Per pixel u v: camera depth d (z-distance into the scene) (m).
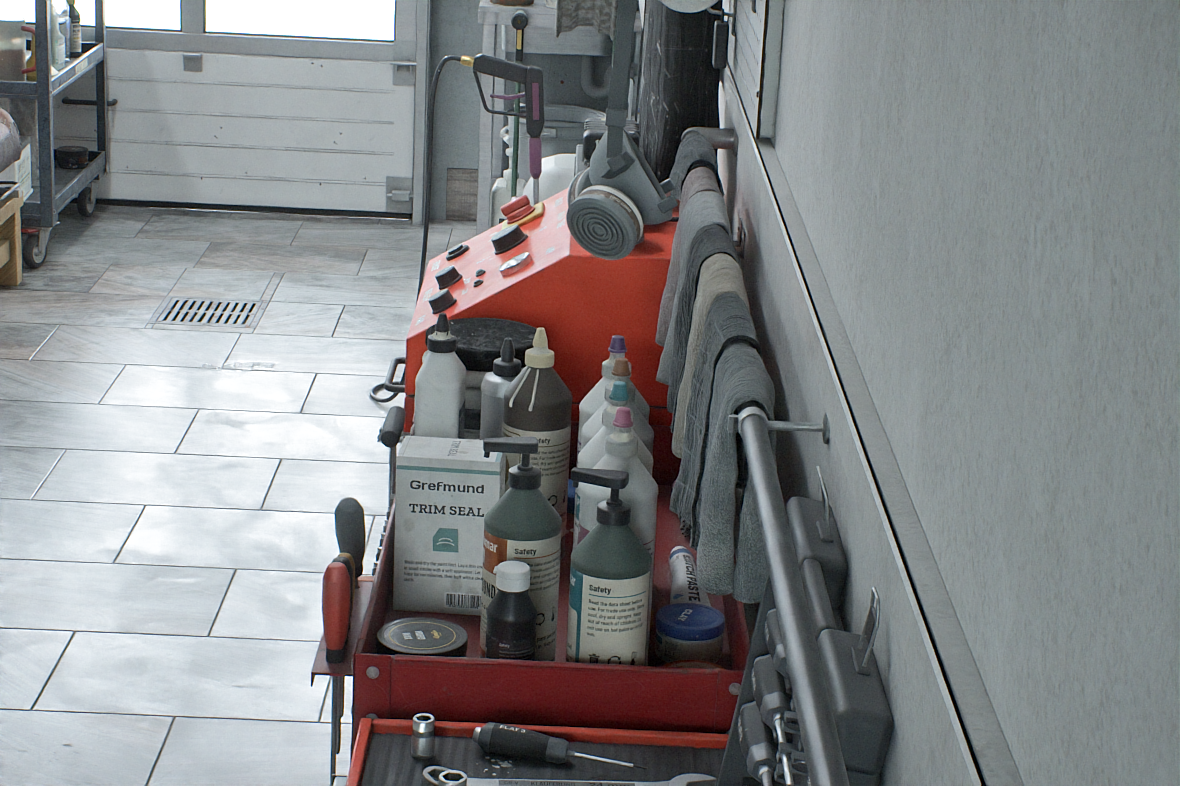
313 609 4.404
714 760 2.163
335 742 2.301
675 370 2.562
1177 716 0.819
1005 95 1.201
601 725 2.246
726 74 3.096
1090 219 0.991
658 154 3.208
